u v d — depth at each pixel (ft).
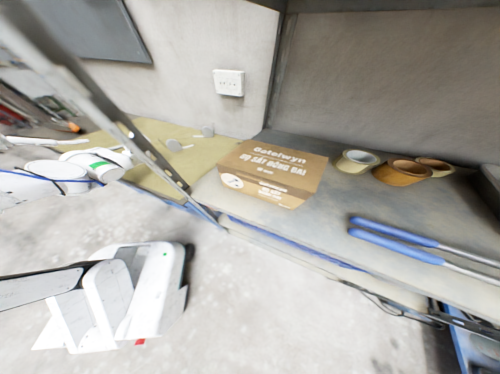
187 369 2.181
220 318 2.586
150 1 1.188
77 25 1.564
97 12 1.355
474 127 1.058
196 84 1.708
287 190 0.694
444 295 0.610
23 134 2.162
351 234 0.760
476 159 1.225
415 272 0.670
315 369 2.199
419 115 1.125
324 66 1.101
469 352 1.975
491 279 0.590
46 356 2.249
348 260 0.707
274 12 0.965
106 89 2.562
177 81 1.782
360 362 2.253
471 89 0.911
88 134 2.186
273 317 2.606
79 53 1.925
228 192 1.005
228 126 2.115
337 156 1.344
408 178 0.968
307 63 1.126
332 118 1.413
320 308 2.704
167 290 2.020
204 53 1.370
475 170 1.225
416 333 2.489
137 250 2.780
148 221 3.939
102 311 1.523
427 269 0.679
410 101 1.076
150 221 3.940
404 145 1.361
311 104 1.379
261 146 0.883
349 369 2.204
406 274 0.663
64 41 1.846
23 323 2.504
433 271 0.674
